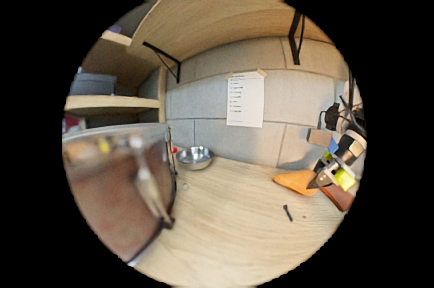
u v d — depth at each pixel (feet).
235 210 0.417
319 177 0.274
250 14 0.324
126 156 0.171
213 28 0.556
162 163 0.384
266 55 0.650
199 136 1.330
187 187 0.582
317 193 0.361
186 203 0.458
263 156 0.936
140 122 2.608
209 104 1.136
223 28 0.551
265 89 0.774
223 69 0.930
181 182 0.659
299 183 0.422
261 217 0.344
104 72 0.885
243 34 0.605
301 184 0.405
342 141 0.207
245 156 1.047
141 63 1.219
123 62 0.944
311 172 0.388
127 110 1.730
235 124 1.022
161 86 1.418
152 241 0.170
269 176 0.725
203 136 1.293
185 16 0.370
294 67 0.546
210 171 0.855
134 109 1.773
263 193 0.527
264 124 0.866
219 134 1.160
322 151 0.560
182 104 1.373
